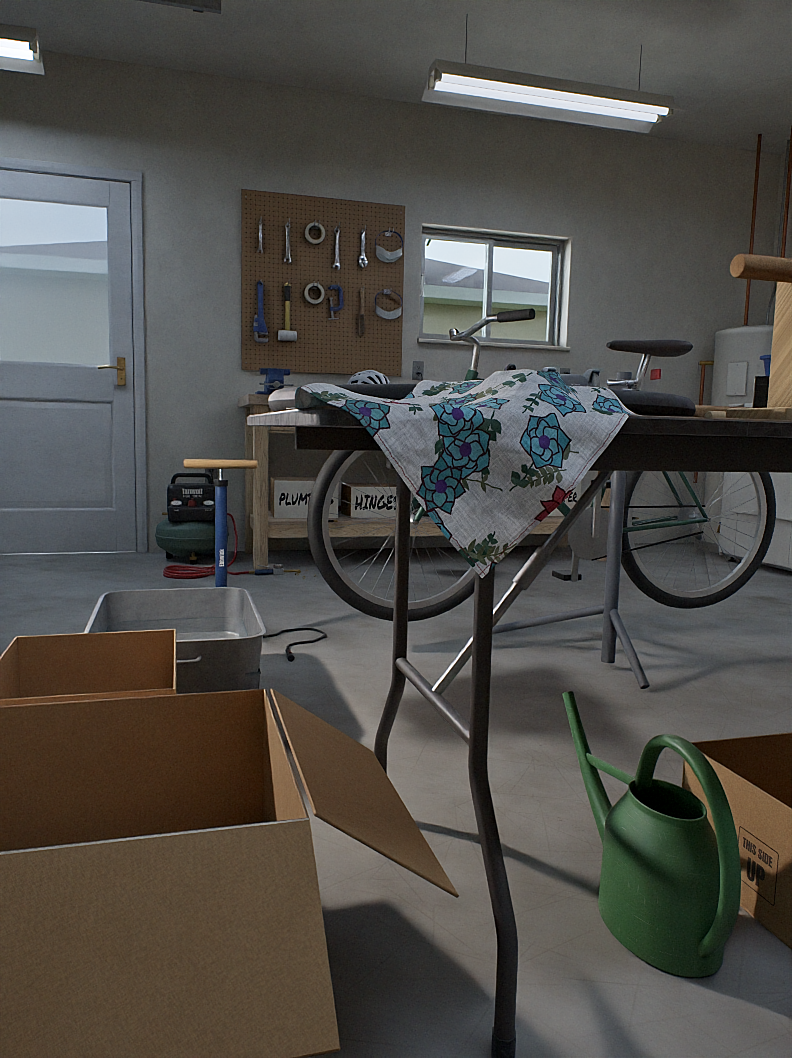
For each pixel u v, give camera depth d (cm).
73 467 424.3
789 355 92.6
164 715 111.6
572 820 145.9
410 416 68.3
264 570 380.1
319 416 68.6
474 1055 90.4
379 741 142.2
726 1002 99.8
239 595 232.4
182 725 112.5
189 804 114.1
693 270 510.2
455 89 357.6
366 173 446.4
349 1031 93.6
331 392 70.2
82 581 355.5
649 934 106.0
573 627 291.9
